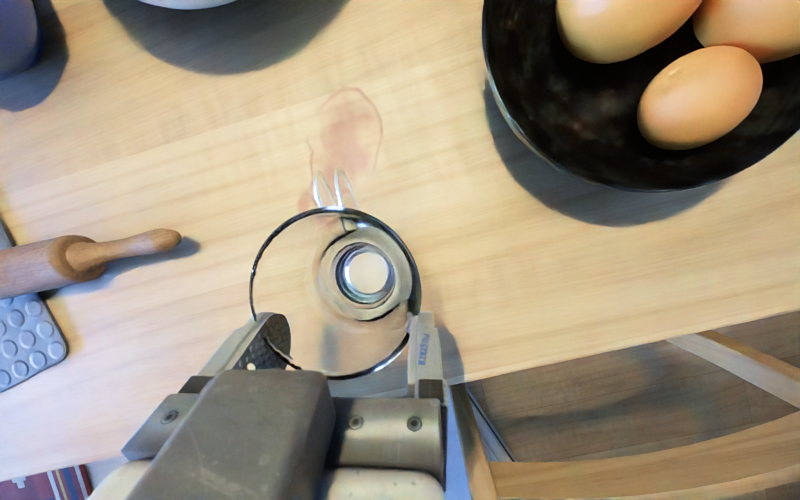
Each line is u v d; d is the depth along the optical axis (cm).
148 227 24.4
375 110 22.5
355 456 8.0
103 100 23.9
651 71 19.0
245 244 23.9
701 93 14.5
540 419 98.9
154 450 8.5
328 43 22.4
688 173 17.0
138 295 24.9
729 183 21.2
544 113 19.2
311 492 6.8
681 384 95.0
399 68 22.2
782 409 93.4
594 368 96.5
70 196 24.7
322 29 22.4
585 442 98.4
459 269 22.9
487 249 22.6
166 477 5.8
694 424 95.6
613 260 22.1
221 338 24.6
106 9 23.4
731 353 37.3
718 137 15.8
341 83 22.6
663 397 95.7
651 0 13.5
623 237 21.9
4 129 24.7
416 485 7.3
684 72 15.0
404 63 22.1
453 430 58.3
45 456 26.6
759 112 16.9
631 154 18.8
